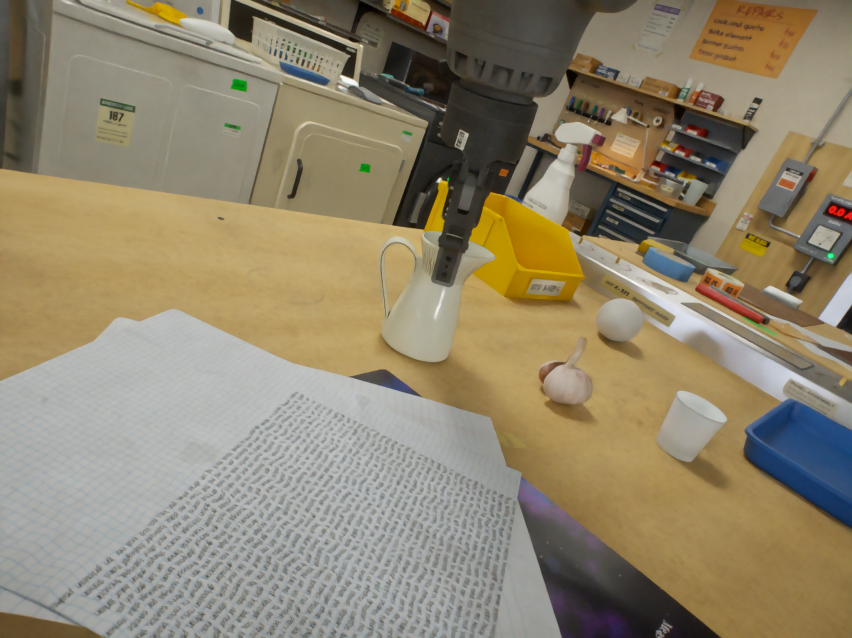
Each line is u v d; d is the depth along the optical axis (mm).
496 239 875
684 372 846
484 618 315
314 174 2343
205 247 625
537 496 435
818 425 796
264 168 2233
